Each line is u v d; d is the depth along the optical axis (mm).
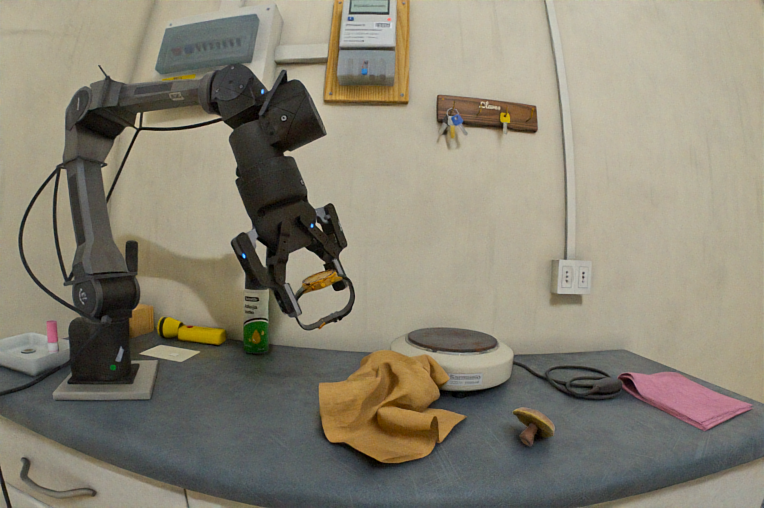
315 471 268
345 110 691
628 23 668
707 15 656
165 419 317
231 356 577
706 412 297
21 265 453
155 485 278
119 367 366
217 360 545
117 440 257
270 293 691
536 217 673
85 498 282
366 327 682
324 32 697
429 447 312
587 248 667
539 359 626
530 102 677
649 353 655
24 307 458
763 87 645
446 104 670
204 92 340
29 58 405
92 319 337
